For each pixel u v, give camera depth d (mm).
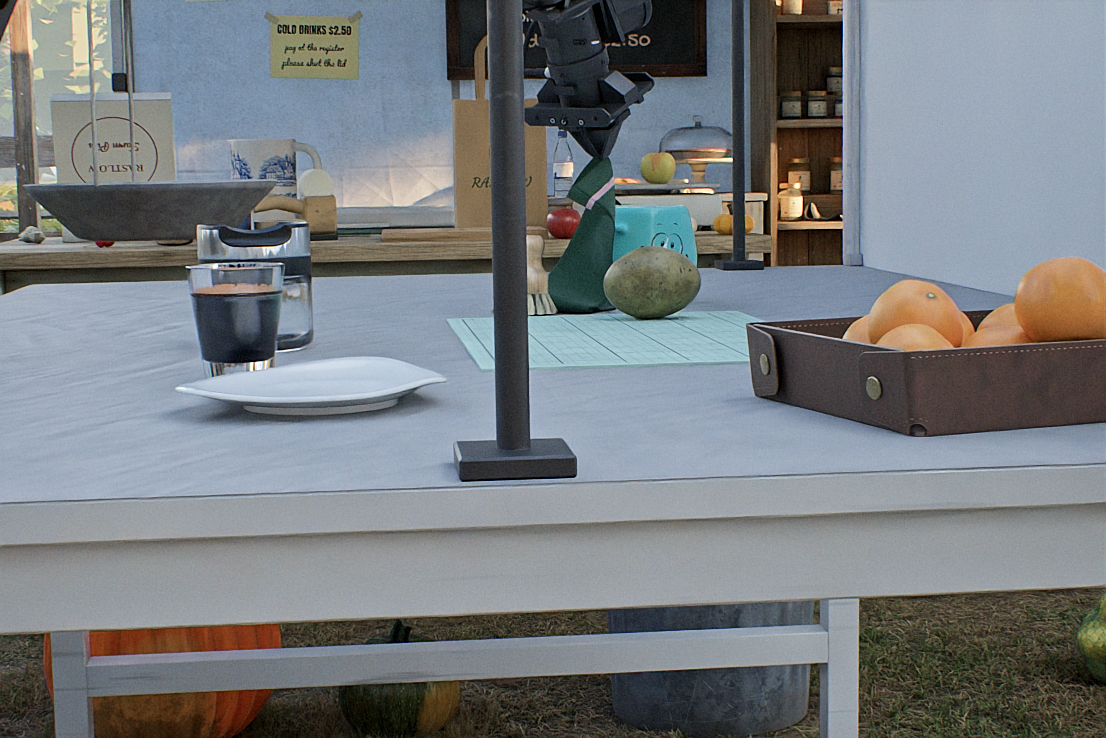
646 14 1851
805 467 929
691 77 6250
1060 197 1857
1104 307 1043
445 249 3601
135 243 3831
